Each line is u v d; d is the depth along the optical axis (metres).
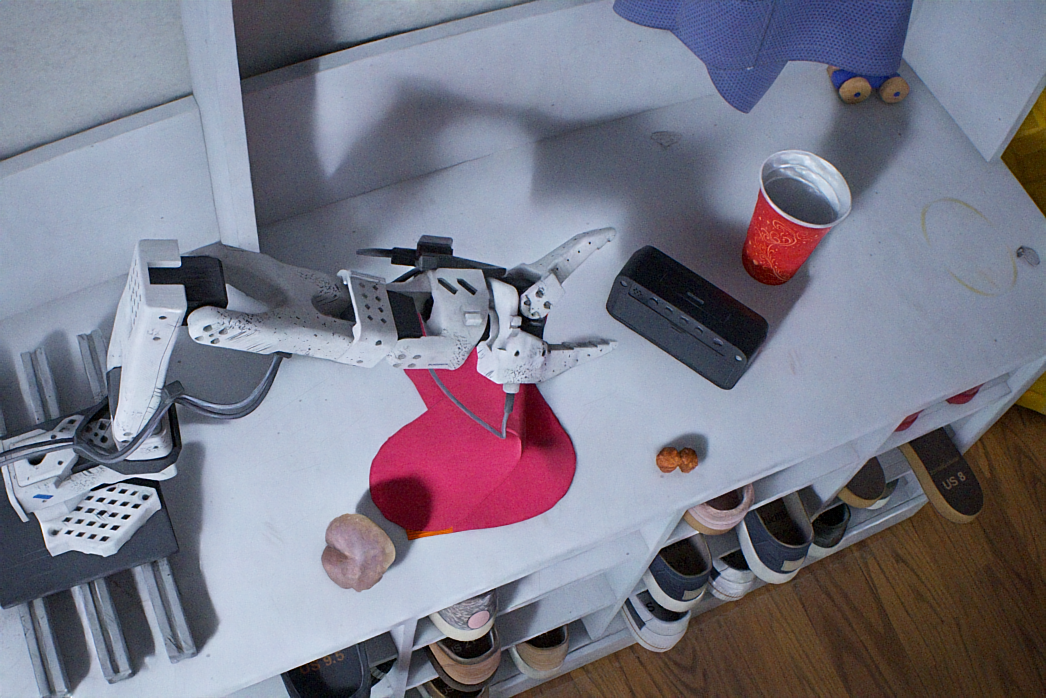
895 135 1.007
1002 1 0.874
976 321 0.925
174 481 0.858
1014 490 1.424
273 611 0.820
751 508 1.039
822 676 1.326
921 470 1.185
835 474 1.109
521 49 0.864
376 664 0.983
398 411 0.881
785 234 0.855
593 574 1.010
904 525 1.402
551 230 0.949
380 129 0.893
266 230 0.947
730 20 0.673
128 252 0.906
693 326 0.852
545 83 0.916
